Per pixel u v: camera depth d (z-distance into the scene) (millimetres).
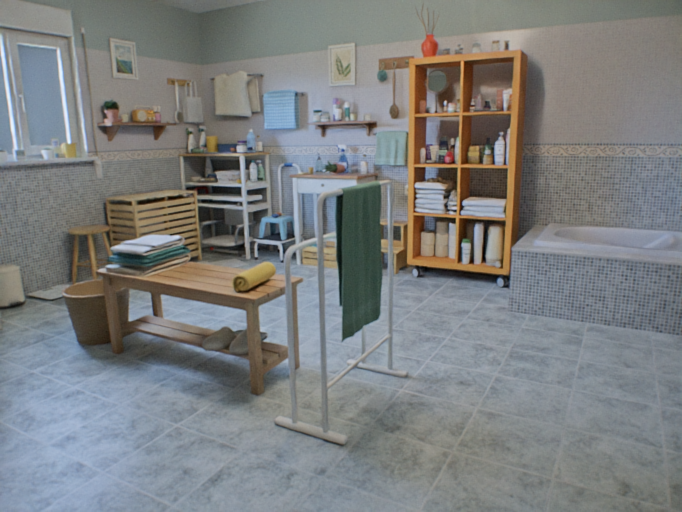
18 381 2372
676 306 2741
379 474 1683
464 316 3156
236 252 4858
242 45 4809
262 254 4959
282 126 4638
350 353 2646
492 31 3712
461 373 2396
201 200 5053
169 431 1953
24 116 3681
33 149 3766
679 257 2777
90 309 2716
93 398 2211
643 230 3442
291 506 1540
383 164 4257
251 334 2158
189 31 4917
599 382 2272
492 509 1508
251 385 2224
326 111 4514
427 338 2823
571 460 1727
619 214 3553
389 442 1862
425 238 4087
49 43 3783
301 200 4813
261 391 2232
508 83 3729
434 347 2700
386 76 4129
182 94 4916
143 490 1616
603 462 1709
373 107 4290
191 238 4642
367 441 1871
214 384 2331
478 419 2001
